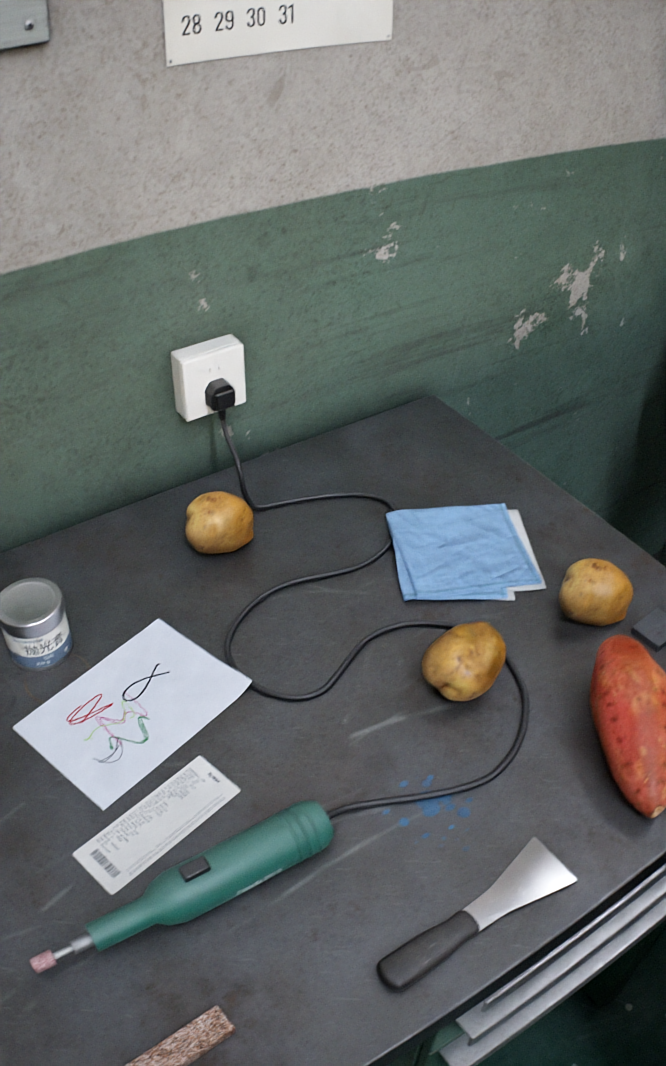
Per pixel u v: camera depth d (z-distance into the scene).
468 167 1.217
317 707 0.933
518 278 1.397
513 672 0.965
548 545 1.134
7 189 0.885
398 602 1.054
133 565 1.098
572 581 1.000
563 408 1.656
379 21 1.010
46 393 1.047
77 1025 0.664
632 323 1.638
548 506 1.195
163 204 0.999
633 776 0.809
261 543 1.132
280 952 0.723
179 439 1.199
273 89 0.991
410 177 1.172
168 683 0.953
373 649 0.997
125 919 0.706
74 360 1.045
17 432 1.052
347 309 1.239
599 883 0.771
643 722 0.824
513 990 0.771
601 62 1.240
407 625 1.019
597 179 1.374
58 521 1.157
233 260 1.094
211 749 0.889
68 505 1.153
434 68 1.093
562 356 1.570
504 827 0.821
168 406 1.160
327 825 0.781
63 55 0.837
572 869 0.784
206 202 1.028
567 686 0.955
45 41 0.806
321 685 0.956
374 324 1.282
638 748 0.815
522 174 1.280
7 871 0.772
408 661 0.983
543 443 1.680
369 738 0.903
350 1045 0.659
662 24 1.262
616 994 1.447
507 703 0.938
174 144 0.964
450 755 0.886
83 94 0.873
